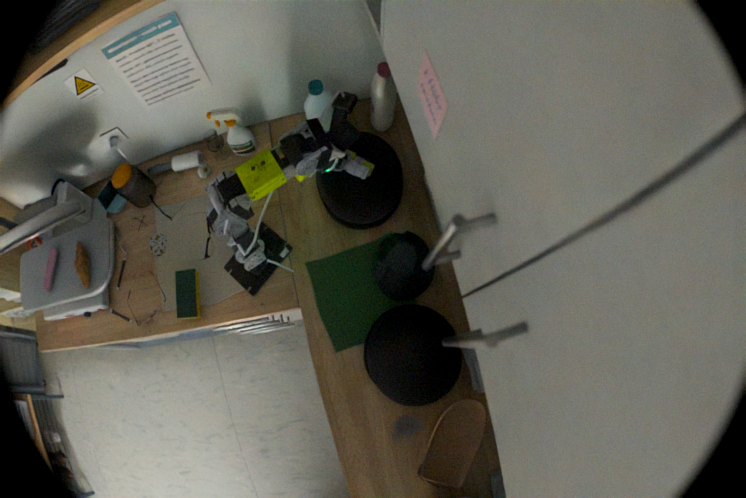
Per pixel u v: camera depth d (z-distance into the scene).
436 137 0.406
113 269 0.910
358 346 0.976
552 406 0.242
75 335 0.937
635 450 0.133
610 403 0.163
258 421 1.722
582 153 0.162
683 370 0.103
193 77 0.844
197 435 1.675
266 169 0.661
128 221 1.055
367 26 0.865
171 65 0.766
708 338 0.089
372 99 1.011
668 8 0.071
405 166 1.117
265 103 1.073
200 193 1.084
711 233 0.086
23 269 0.865
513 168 0.245
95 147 0.923
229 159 1.116
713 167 0.079
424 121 0.438
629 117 0.119
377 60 1.014
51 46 0.334
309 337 0.979
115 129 0.884
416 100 0.448
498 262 0.313
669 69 0.086
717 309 0.084
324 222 1.066
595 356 0.179
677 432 0.101
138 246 1.033
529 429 0.292
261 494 1.598
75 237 0.906
